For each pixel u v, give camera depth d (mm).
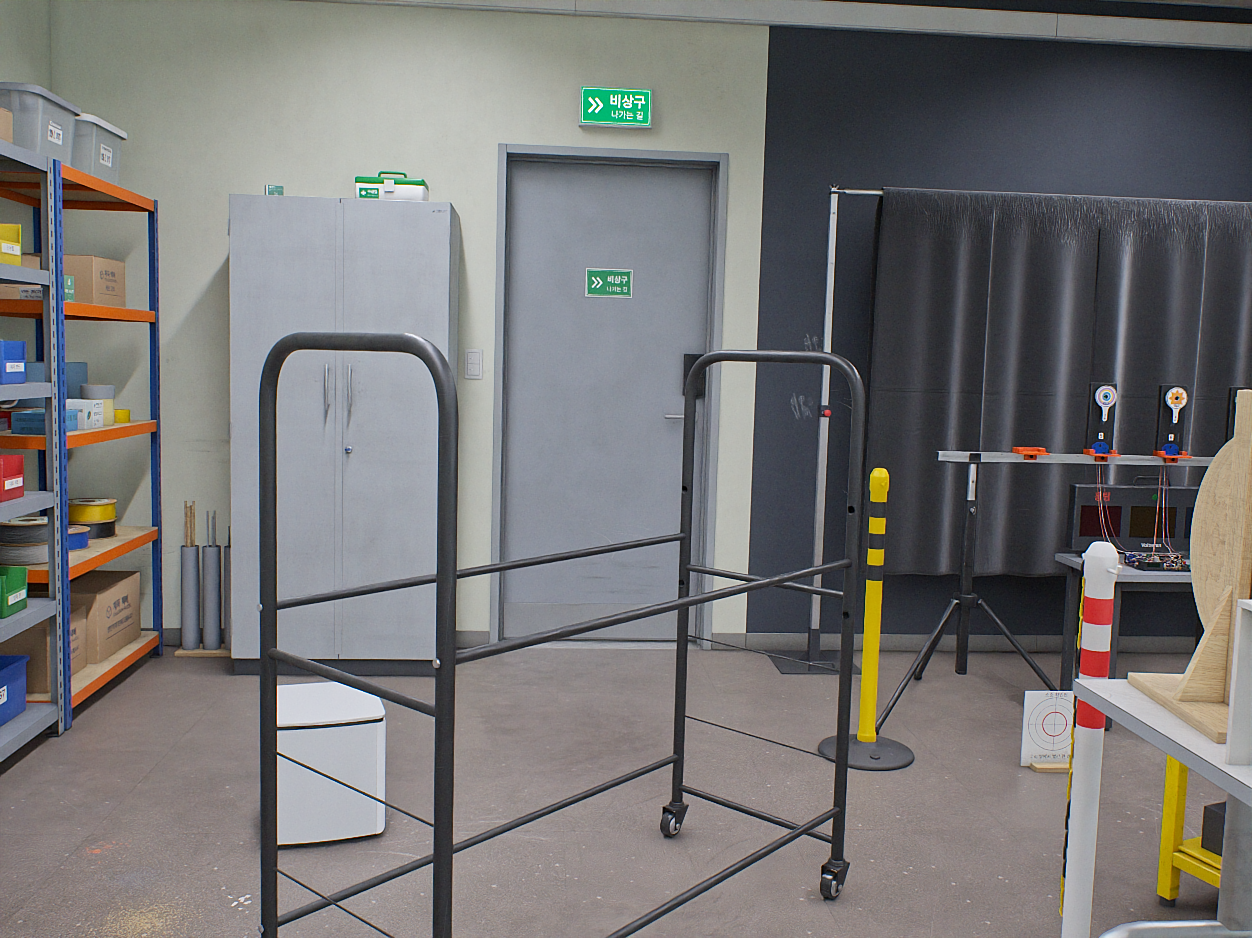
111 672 3895
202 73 4368
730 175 4568
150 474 4500
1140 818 3078
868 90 4579
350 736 2751
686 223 4685
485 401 4578
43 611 3349
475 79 4452
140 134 4372
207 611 4438
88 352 4435
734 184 4573
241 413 4063
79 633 3831
